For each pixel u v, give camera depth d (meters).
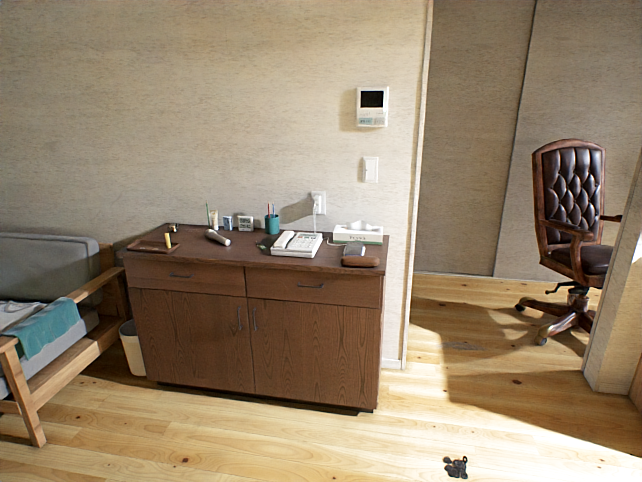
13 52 2.023
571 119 2.799
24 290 2.196
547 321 2.711
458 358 2.358
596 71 2.670
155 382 2.198
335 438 1.836
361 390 1.871
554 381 2.168
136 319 1.972
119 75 1.963
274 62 1.806
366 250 1.815
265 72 1.829
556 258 2.449
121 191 2.199
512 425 1.893
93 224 2.313
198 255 1.784
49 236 2.165
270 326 1.836
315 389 1.921
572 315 2.526
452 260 3.368
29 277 2.174
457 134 3.003
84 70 1.987
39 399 1.794
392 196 1.927
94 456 1.761
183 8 1.796
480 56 2.792
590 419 1.921
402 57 1.703
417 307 2.900
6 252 2.163
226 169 2.037
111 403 2.056
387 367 2.284
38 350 1.720
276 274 1.730
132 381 2.207
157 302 1.908
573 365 2.288
